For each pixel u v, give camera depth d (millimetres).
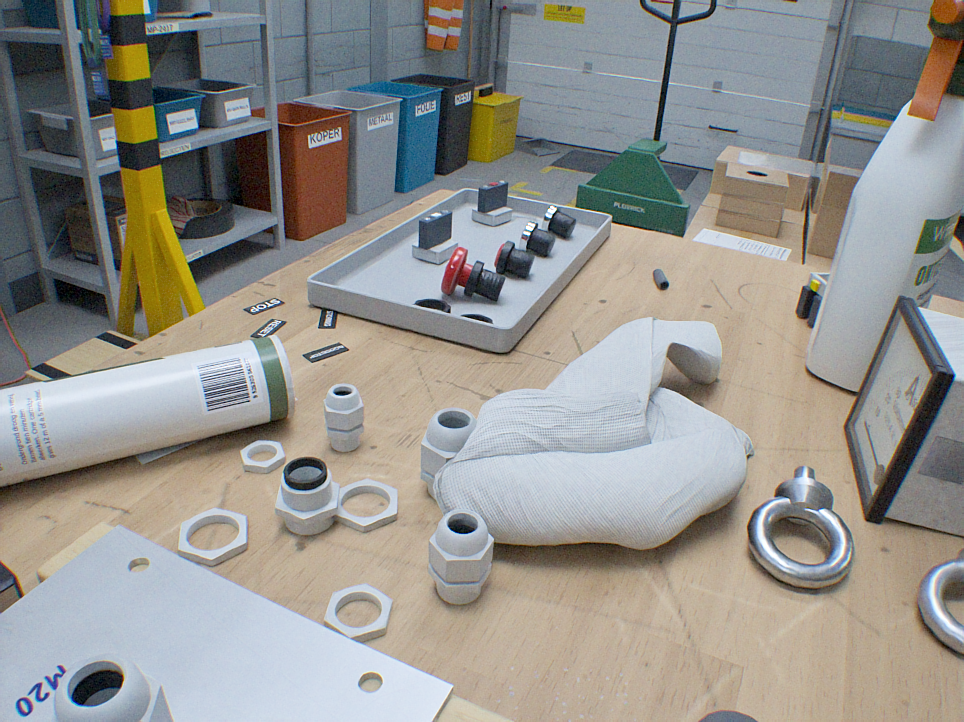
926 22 3921
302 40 3399
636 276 651
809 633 302
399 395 451
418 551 334
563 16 4772
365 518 344
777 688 276
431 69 4601
